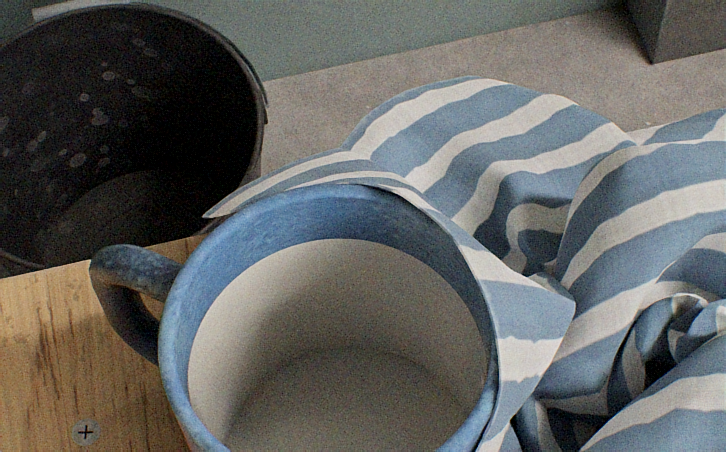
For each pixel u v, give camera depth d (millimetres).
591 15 1610
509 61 1581
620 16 1608
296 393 415
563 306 353
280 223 352
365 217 353
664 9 1487
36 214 1446
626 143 451
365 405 412
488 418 316
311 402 413
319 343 416
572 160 453
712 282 408
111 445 415
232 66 1297
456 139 463
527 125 468
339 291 390
